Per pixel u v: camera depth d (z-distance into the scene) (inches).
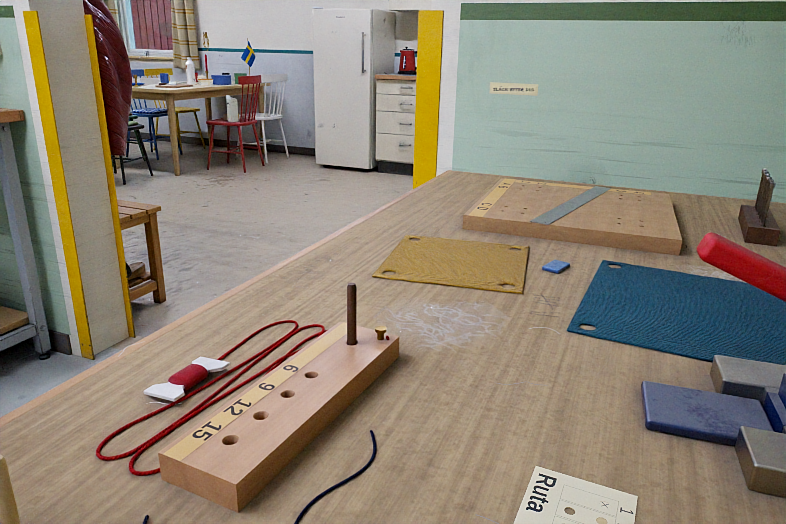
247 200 179.21
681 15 46.60
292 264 28.92
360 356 18.81
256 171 221.08
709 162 48.92
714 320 23.69
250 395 16.54
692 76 47.55
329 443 15.89
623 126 50.58
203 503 13.70
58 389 18.08
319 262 29.27
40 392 78.71
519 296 25.77
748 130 47.20
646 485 14.62
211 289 113.25
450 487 14.39
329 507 13.67
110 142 87.84
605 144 51.55
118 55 87.66
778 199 47.84
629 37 48.41
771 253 32.28
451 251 31.05
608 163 51.92
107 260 88.12
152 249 103.13
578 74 50.70
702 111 48.02
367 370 18.36
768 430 16.30
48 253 83.80
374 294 25.61
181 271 121.87
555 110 52.28
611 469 15.15
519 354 20.82
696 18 46.28
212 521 13.19
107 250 87.85
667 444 16.18
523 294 26.00
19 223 79.94
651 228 33.24
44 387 79.87
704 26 46.24
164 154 250.67
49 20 74.26
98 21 84.29
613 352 21.12
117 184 195.49
